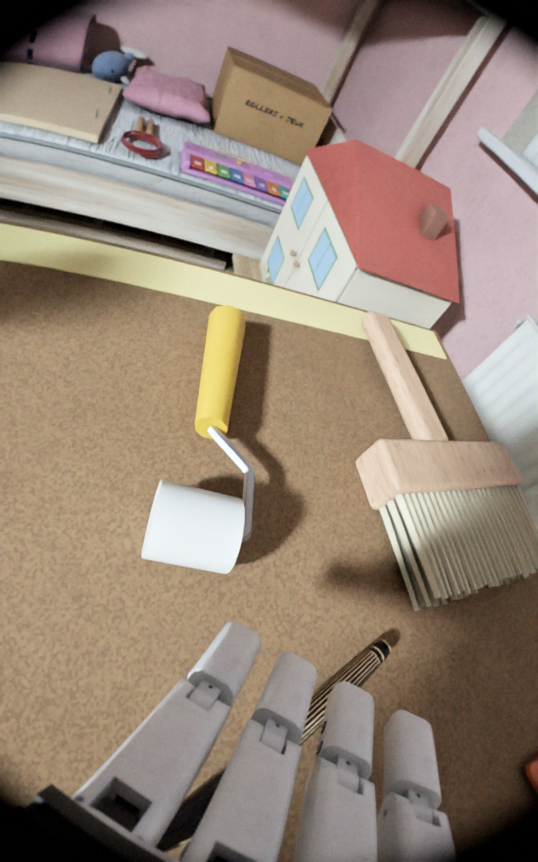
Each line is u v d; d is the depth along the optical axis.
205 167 1.176
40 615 0.145
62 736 0.127
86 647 0.146
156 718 0.078
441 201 0.841
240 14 1.457
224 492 0.209
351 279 0.756
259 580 0.191
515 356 0.801
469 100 1.041
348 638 0.193
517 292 0.895
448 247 0.832
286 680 0.110
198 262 1.641
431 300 0.832
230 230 1.284
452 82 0.979
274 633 0.180
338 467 0.252
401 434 0.296
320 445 0.256
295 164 1.602
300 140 1.529
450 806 0.163
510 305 0.911
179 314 0.267
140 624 0.159
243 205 1.260
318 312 0.337
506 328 0.919
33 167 1.004
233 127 1.450
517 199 0.900
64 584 0.155
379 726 0.174
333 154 0.832
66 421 0.193
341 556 0.217
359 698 0.113
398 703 0.184
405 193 0.792
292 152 1.565
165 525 0.155
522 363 0.782
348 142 0.777
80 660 0.143
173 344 0.250
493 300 0.957
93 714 0.135
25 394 0.191
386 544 0.234
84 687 0.139
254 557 0.196
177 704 0.085
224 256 1.752
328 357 0.310
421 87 1.238
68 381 0.206
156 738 0.072
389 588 0.218
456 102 1.089
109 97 1.240
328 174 0.846
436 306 0.848
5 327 0.206
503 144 0.874
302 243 0.949
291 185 1.344
